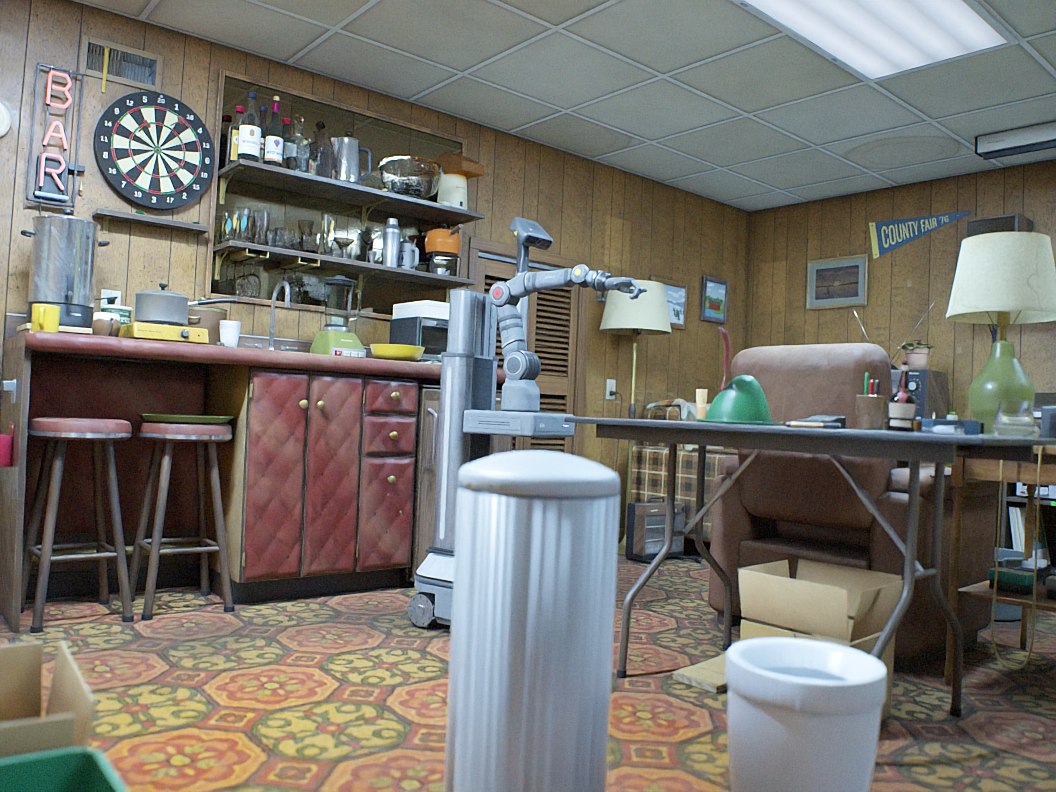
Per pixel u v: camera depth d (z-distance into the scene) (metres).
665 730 1.947
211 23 3.117
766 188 5.071
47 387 2.860
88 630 2.515
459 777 1.359
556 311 4.532
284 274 3.495
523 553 1.312
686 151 4.442
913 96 3.511
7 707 1.290
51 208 2.914
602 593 1.365
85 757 1.015
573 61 3.358
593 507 1.344
